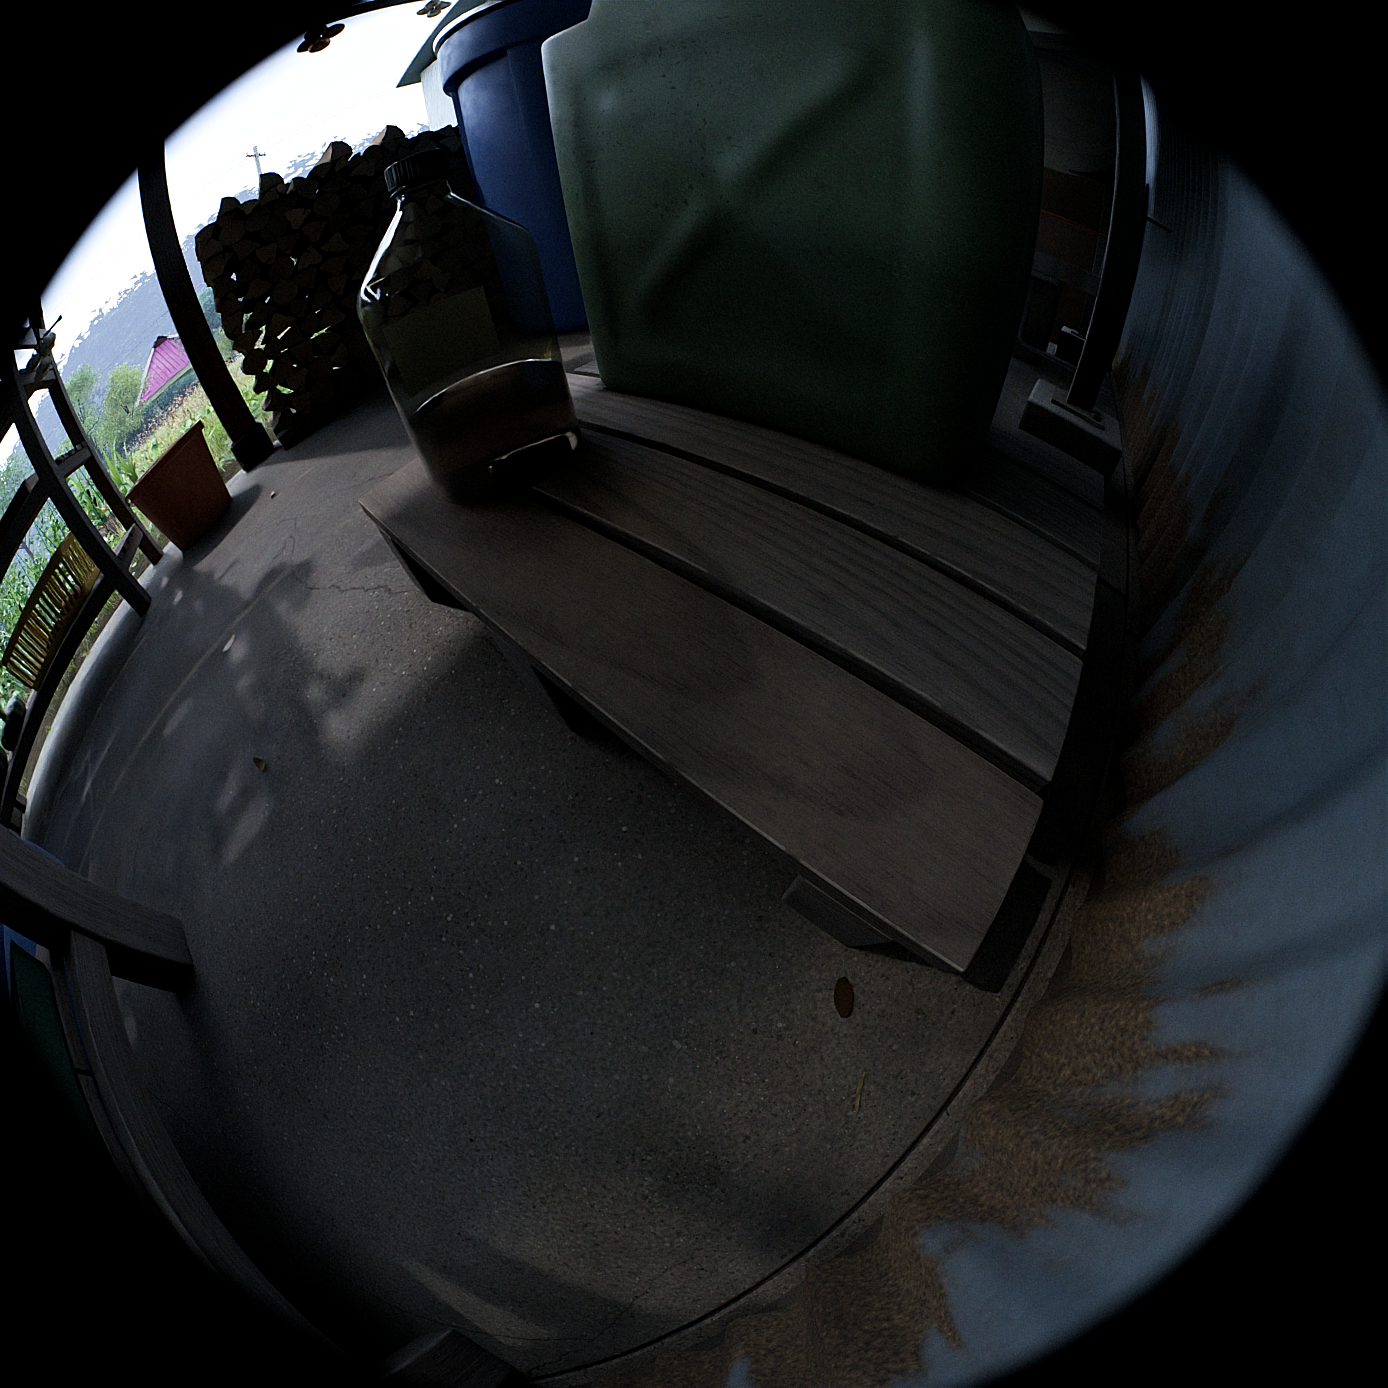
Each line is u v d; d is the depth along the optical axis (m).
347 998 0.214
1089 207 0.454
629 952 0.236
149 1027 0.145
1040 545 0.240
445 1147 0.162
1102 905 0.173
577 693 0.208
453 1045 0.204
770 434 0.317
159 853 0.262
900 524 0.253
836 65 0.068
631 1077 0.196
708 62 0.088
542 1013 0.217
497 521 0.284
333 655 0.379
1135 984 0.116
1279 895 0.056
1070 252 0.637
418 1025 0.209
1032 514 0.258
